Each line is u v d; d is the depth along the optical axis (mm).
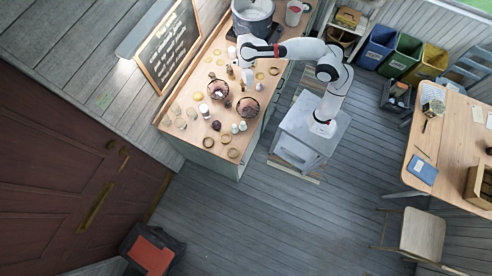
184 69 1569
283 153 2248
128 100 1156
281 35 1785
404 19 2321
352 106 2612
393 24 2424
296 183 2306
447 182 1583
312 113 1644
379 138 2491
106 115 1051
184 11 1265
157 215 2172
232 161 1441
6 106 662
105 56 906
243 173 2334
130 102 1178
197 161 2164
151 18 993
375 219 2200
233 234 2133
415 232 1743
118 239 1714
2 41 567
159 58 1240
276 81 1641
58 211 1031
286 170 2344
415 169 1602
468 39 2196
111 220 1513
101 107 1000
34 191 863
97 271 1535
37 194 888
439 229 1753
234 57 1692
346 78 1105
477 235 1624
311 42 1038
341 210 2225
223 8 1716
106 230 1501
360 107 2610
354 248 2109
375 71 2785
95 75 899
